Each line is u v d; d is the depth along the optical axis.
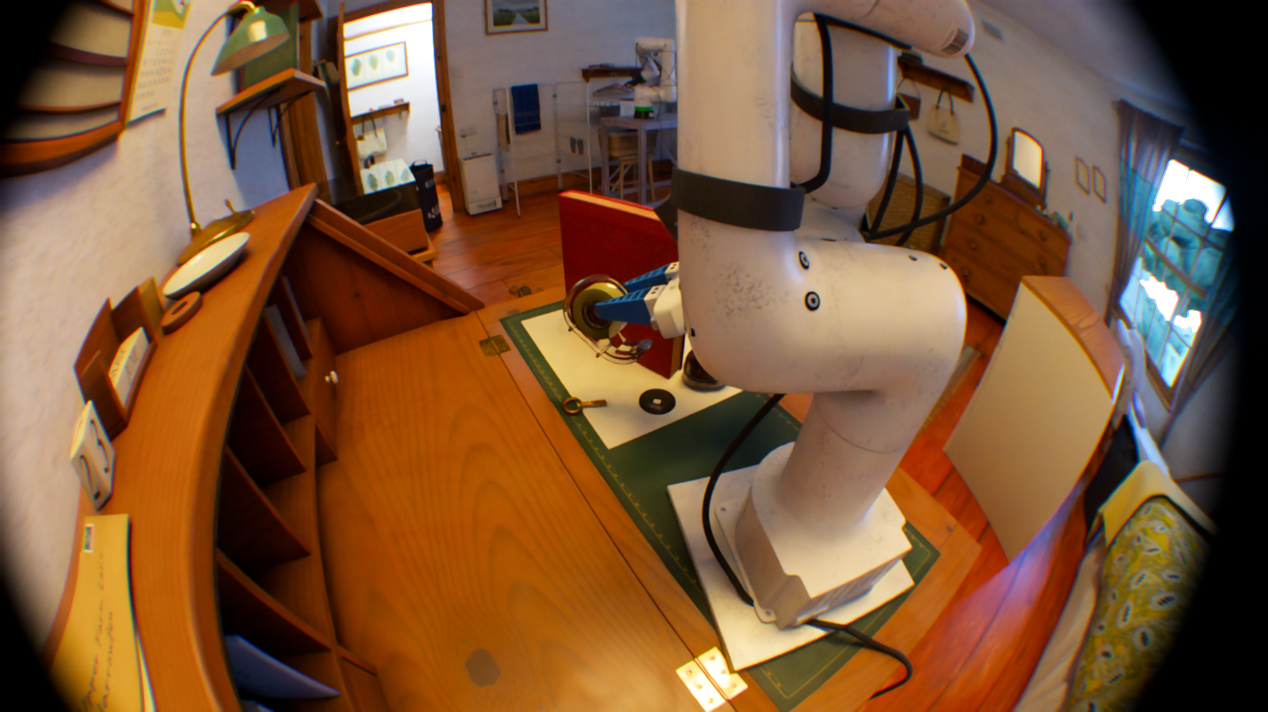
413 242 0.874
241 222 0.356
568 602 0.333
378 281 0.610
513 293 2.335
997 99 1.509
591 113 3.710
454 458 0.465
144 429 0.108
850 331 0.171
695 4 0.124
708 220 0.162
